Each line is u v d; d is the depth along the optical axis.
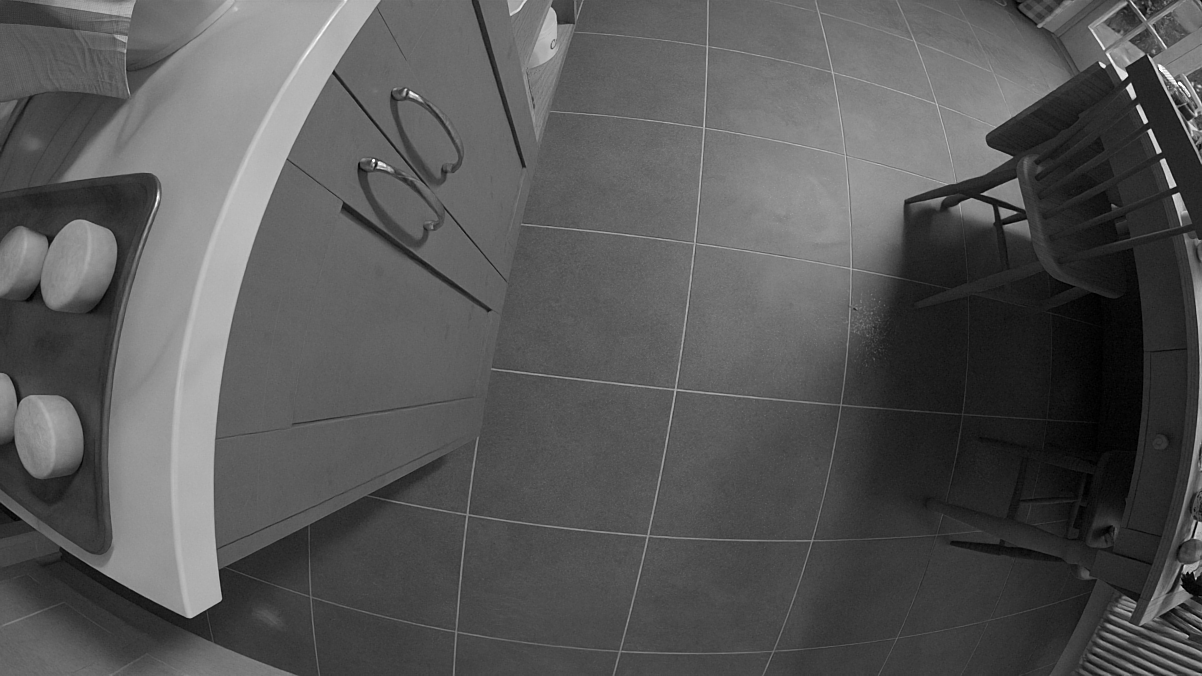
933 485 1.038
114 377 0.155
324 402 0.342
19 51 0.071
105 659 0.595
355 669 0.962
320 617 0.984
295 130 0.196
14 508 0.143
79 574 0.941
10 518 0.952
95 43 0.097
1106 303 1.031
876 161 1.151
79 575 0.936
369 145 0.317
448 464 1.046
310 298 0.292
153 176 0.154
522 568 1.015
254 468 0.243
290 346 0.277
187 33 0.173
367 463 0.418
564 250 1.109
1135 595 0.397
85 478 0.147
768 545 1.022
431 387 0.615
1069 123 0.645
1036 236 0.674
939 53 1.230
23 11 0.056
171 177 0.168
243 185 0.173
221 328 0.180
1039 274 1.116
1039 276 1.115
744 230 1.118
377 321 0.422
